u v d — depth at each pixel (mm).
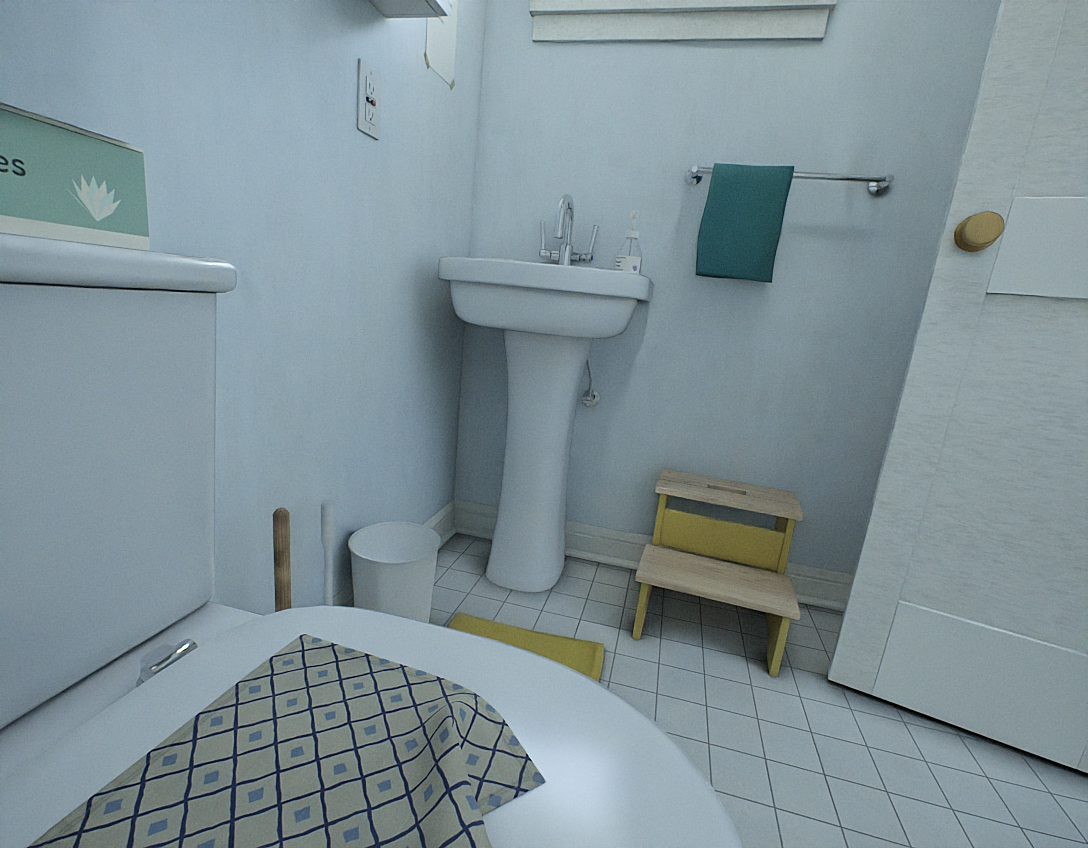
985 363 957
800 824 830
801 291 1368
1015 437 953
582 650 1187
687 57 1325
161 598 505
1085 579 938
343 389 1055
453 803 304
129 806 300
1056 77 858
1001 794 924
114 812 296
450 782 315
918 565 1056
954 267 950
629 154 1403
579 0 1332
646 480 1568
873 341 1350
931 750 1008
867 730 1042
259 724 364
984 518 993
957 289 953
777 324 1397
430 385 1440
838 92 1263
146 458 464
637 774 359
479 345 1612
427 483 1516
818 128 1287
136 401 446
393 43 1038
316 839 293
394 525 1205
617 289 1100
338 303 997
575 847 304
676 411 1507
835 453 1425
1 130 357
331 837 295
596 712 412
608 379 1536
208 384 515
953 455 1001
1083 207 861
